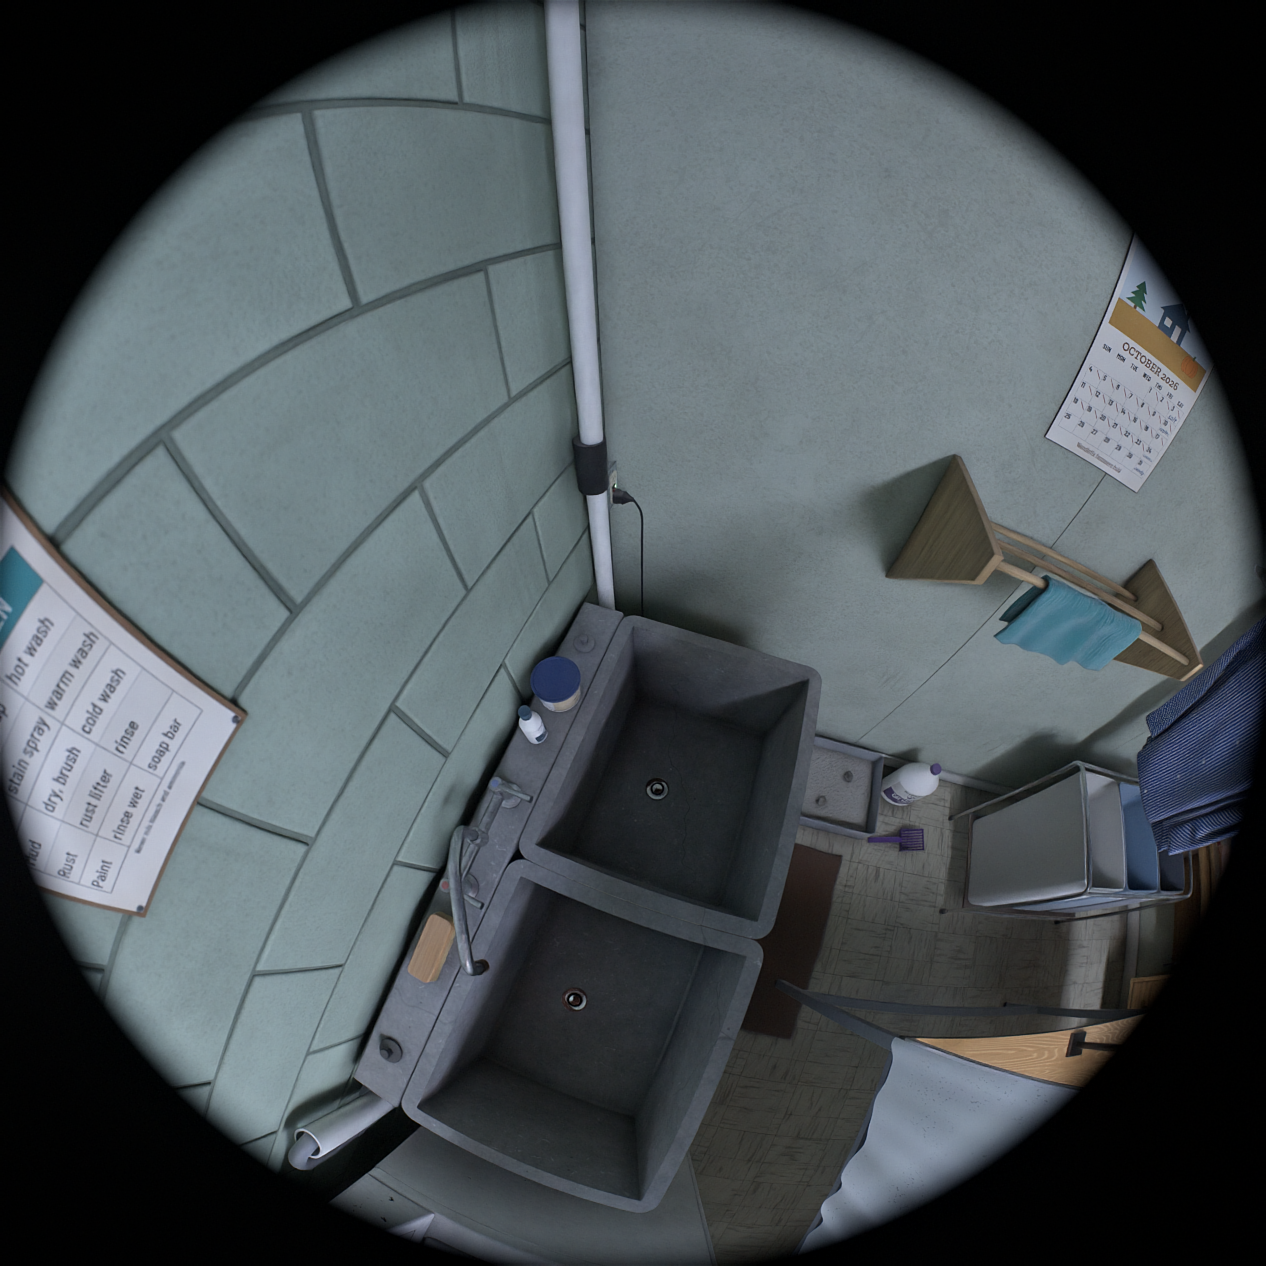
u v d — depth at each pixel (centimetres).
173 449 16.6
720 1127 79.8
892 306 46.5
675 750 114.4
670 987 77.8
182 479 17.8
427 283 31.7
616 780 109.7
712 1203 58.0
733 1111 83.6
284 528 27.9
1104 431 39.4
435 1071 44.5
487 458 53.2
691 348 66.5
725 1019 51.1
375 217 21.9
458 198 28.0
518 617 77.1
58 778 10.2
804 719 83.9
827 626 111.0
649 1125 48.5
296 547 29.7
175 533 18.5
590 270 45.8
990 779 139.2
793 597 107.7
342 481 32.4
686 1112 40.9
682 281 56.6
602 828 102.0
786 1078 89.5
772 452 77.9
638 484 97.5
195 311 13.4
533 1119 47.6
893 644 105.5
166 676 19.3
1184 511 35.5
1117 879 59.1
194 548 20.3
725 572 110.3
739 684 101.5
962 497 55.8
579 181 34.6
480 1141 36.1
